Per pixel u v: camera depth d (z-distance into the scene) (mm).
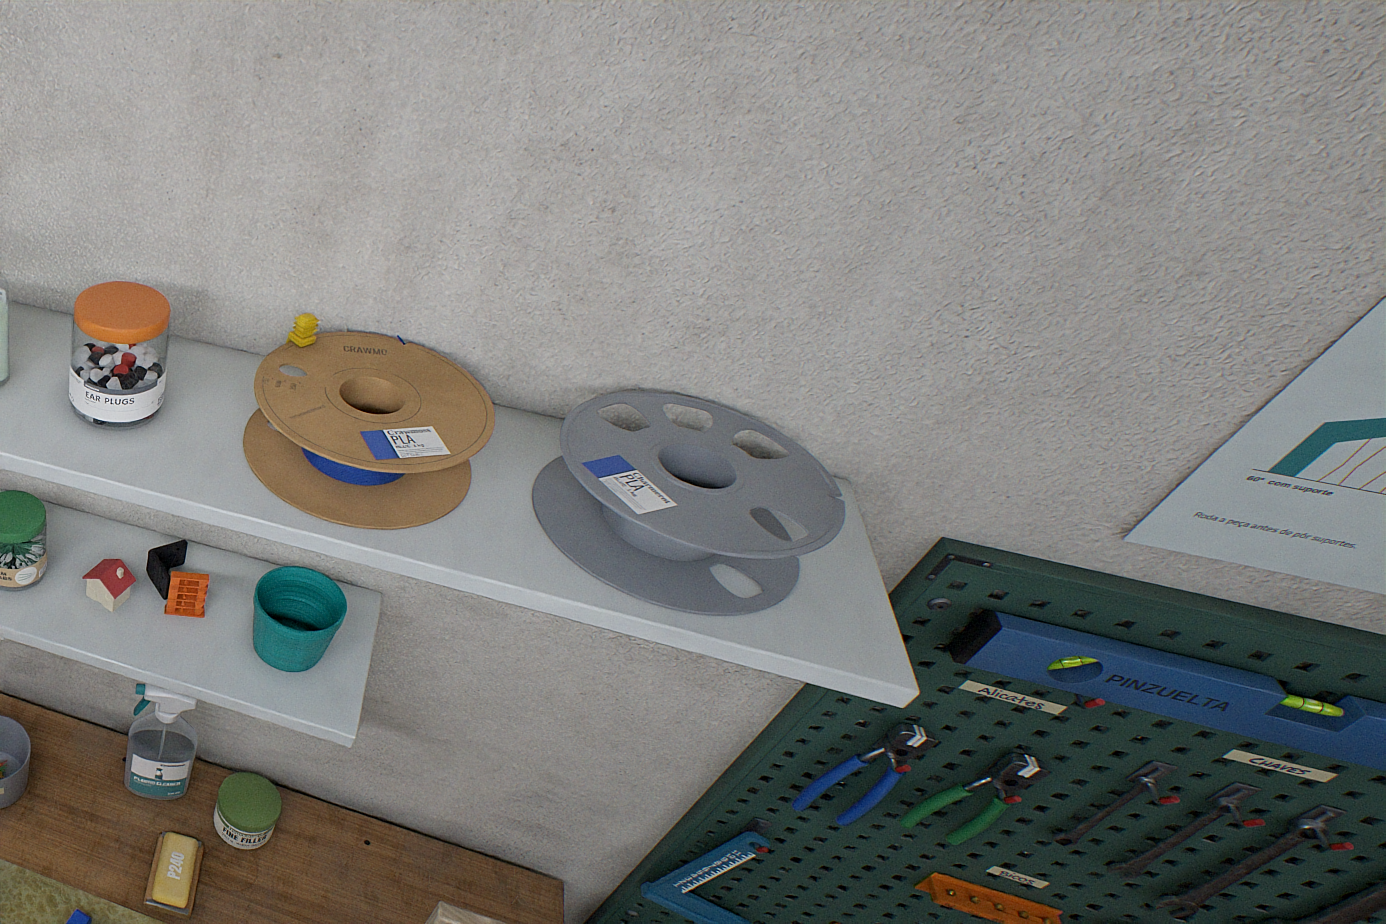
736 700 1042
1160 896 976
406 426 789
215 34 804
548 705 1149
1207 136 618
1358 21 563
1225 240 647
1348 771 822
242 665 1050
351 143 819
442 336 900
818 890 1148
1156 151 632
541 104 747
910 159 683
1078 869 990
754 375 817
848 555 772
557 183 779
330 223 871
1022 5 611
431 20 739
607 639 1054
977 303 724
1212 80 601
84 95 880
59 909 1280
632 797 1196
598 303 828
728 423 794
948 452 799
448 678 1183
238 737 1423
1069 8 604
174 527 1193
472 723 1218
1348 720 773
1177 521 763
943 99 655
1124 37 603
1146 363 708
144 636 1080
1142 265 672
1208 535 761
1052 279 697
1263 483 726
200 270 951
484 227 823
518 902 1291
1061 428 756
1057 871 1001
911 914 1117
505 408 915
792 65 674
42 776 1431
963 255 708
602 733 1146
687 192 748
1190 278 667
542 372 886
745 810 1110
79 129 903
